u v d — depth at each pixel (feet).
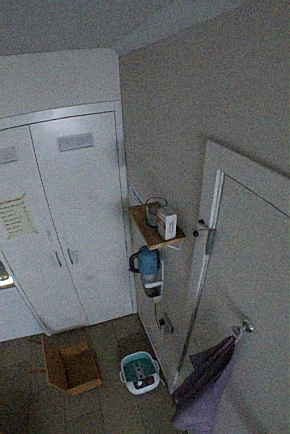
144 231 2.711
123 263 6.214
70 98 3.701
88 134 4.132
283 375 1.370
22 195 4.273
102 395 5.327
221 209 1.859
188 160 2.196
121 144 4.459
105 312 7.127
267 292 1.456
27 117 3.568
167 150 2.615
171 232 2.526
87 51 3.362
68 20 1.761
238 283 1.798
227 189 1.721
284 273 1.277
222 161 1.622
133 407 5.061
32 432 4.642
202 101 1.720
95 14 1.665
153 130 2.883
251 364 1.735
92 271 5.983
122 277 6.502
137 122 3.429
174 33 1.782
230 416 2.278
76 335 6.964
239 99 1.323
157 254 3.527
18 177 4.065
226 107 1.468
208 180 1.867
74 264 5.649
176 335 3.791
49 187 4.405
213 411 2.428
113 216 5.304
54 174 4.307
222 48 1.312
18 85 3.270
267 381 1.548
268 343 1.491
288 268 1.239
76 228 5.124
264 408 1.640
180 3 1.409
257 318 1.597
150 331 6.205
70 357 6.244
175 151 2.422
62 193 4.573
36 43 2.509
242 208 1.591
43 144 3.933
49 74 3.358
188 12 1.451
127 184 4.994
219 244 1.993
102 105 3.929
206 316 2.510
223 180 1.761
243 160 1.400
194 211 2.308
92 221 5.177
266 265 1.436
